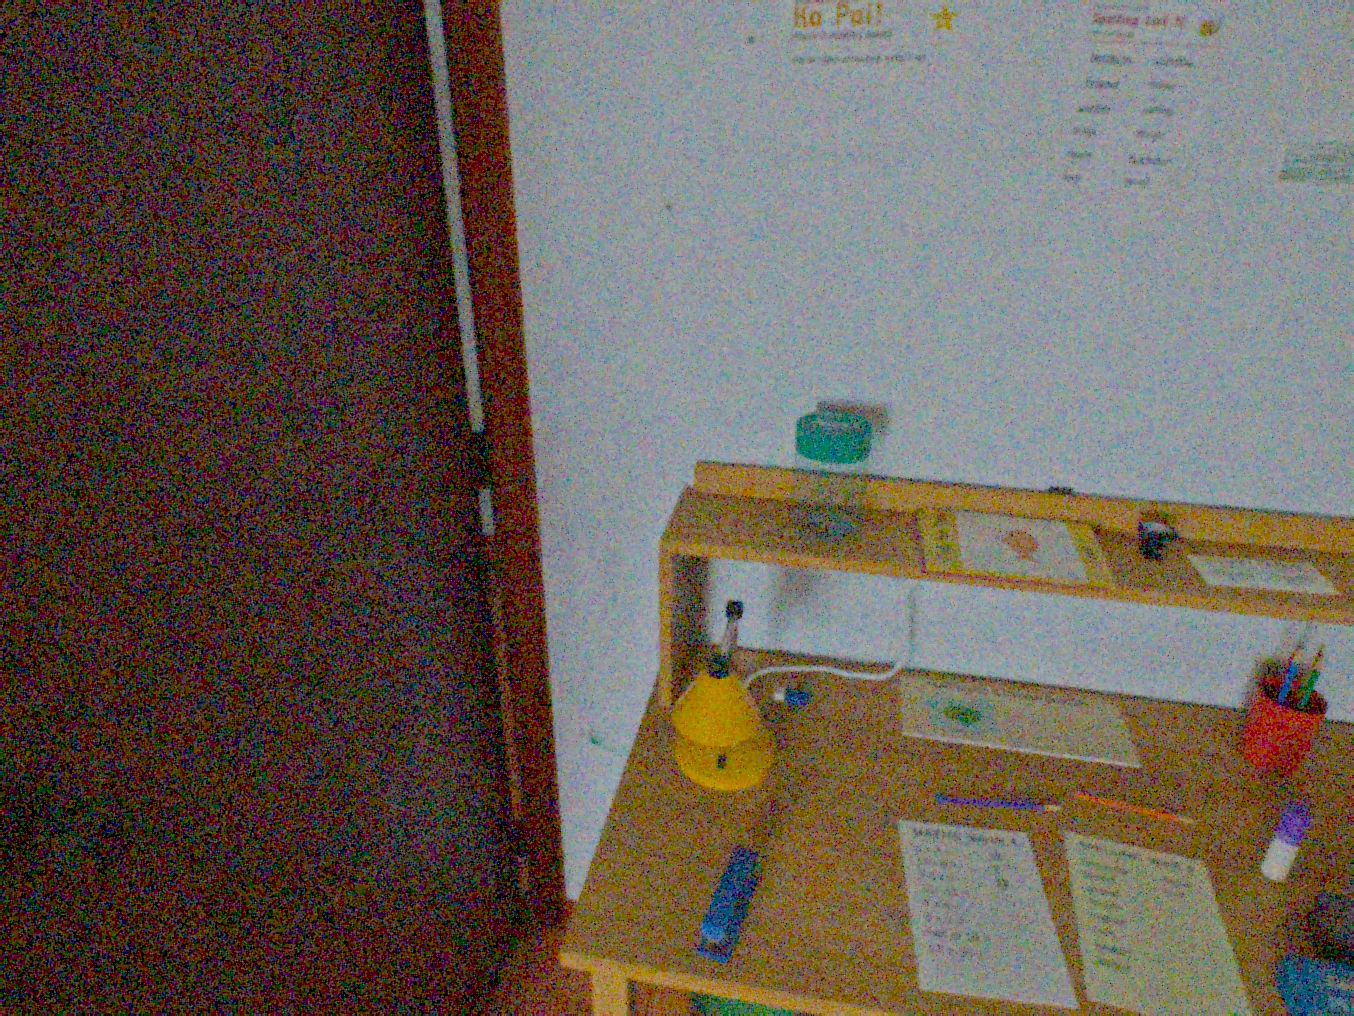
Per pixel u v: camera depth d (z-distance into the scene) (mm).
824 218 1038
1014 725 1175
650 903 921
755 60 977
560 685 1443
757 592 1290
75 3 569
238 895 822
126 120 616
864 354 1102
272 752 853
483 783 1425
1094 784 1084
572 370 1187
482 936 1490
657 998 1571
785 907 919
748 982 844
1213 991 841
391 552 1049
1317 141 912
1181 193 955
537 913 1700
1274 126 914
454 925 1360
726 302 1105
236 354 749
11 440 553
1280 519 1072
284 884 895
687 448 1206
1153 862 977
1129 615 1193
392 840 1124
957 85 950
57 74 561
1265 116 912
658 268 1102
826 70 967
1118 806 1050
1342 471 1056
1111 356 1047
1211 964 867
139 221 635
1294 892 946
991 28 922
